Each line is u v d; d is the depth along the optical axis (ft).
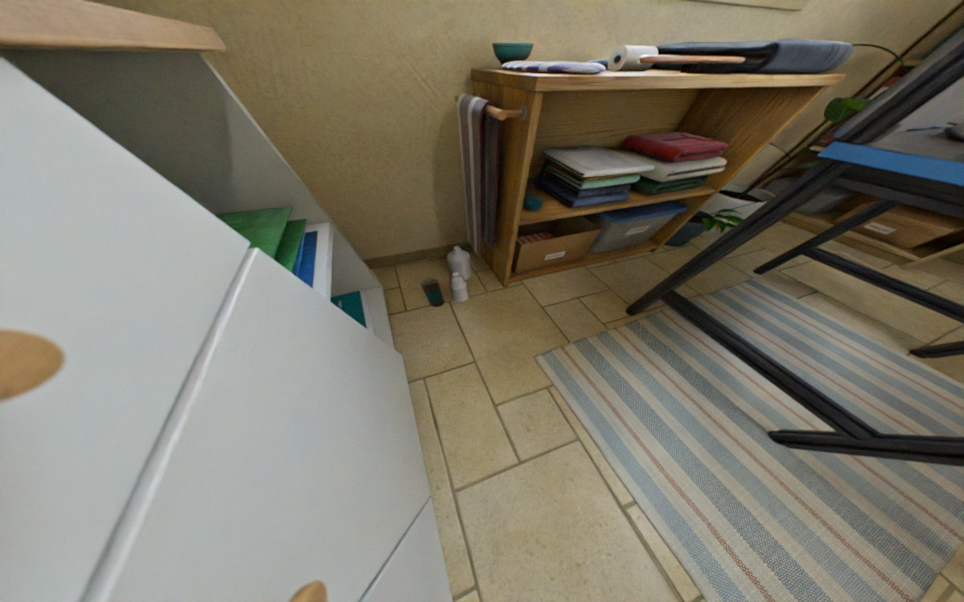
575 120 2.518
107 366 0.368
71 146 0.430
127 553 0.320
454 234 3.539
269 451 0.574
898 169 1.077
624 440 2.014
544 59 2.031
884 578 1.488
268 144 1.384
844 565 1.527
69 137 0.432
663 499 1.745
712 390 2.331
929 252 3.713
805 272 3.678
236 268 0.695
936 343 2.769
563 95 2.264
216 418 0.489
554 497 1.756
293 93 1.736
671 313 3.025
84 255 0.391
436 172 2.608
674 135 2.687
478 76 1.811
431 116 2.134
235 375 0.565
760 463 1.912
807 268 3.750
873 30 2.777
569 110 2.406
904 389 2.362
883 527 1.654
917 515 1.699
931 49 3.171
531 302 3.154
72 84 1.007
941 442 1.285
